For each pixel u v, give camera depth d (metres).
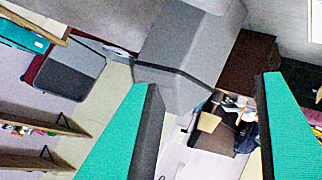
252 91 2.581
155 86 0.088
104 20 1.137
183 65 2.004
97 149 0.074
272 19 2.347
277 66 2.954
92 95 2.981
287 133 0.067
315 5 0.408
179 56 2.031
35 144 2.753
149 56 2.157
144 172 0.074
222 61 2.250
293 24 2.304
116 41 1.193
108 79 2.969
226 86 2.653
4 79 2.286
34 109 2.612
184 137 3.052
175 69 2.008
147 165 0.076
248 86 2.600
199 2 0.580
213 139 3.579
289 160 0.062
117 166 0.069
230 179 5.583
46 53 2.349
